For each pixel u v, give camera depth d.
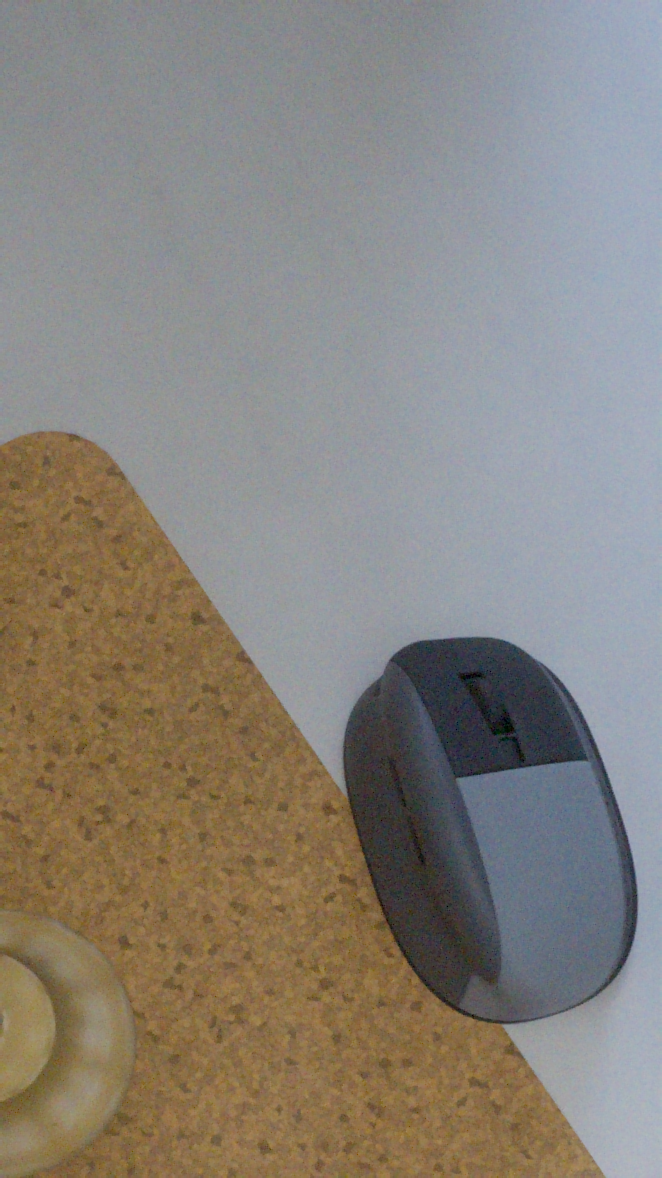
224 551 0.707
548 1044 0.676
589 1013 0.678
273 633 0.701
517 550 0.708
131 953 0.677
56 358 0.719
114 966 0.676
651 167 0.736
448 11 0.747
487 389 0.719
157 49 0.743
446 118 0.739
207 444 0.714
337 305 0.724
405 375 0.719
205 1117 0.667
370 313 0.724
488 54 0.744
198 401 0.717
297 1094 0.669
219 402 0.717
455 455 0.714
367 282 0.726
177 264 0.727
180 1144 0.666
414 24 0.746
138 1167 0.664
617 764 0.694
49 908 0.680
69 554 0.702
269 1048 0.672
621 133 0.738
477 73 0.742
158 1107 0.668
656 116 0.740
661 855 0.688
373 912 0.680
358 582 0.705
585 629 0.703
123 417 0.715
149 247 0.728
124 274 0.726
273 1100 0.669
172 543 0.707
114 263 0.726
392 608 0.703
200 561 0.706
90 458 0.709
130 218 0.730
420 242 0.729
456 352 0.721
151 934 0.678
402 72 0.742
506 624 0.703
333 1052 0.672
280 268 0.727
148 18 0.745
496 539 0.708
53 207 0.730
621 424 0.717
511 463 0.714
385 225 0.730
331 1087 0.670
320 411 0.716
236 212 0.731
